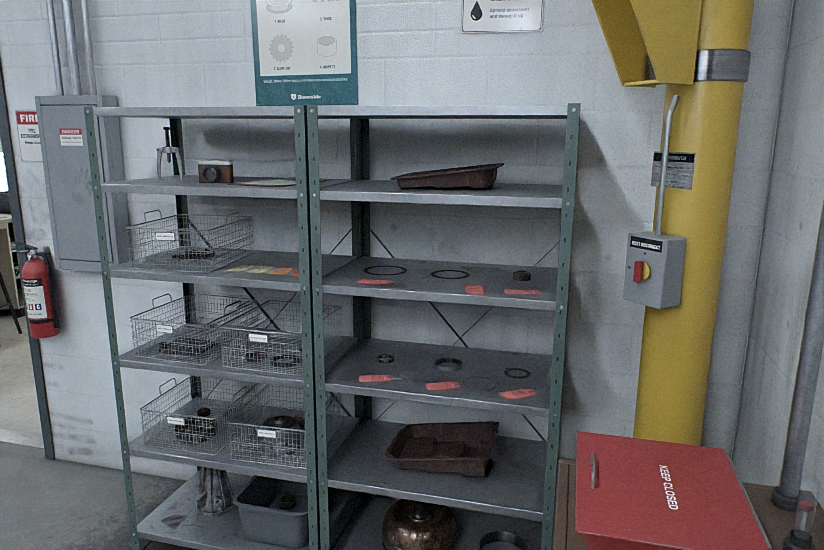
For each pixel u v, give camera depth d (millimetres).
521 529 2615
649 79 1885
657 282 1907
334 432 2635
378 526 2630
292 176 2662
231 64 2623
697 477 1386
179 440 2540
